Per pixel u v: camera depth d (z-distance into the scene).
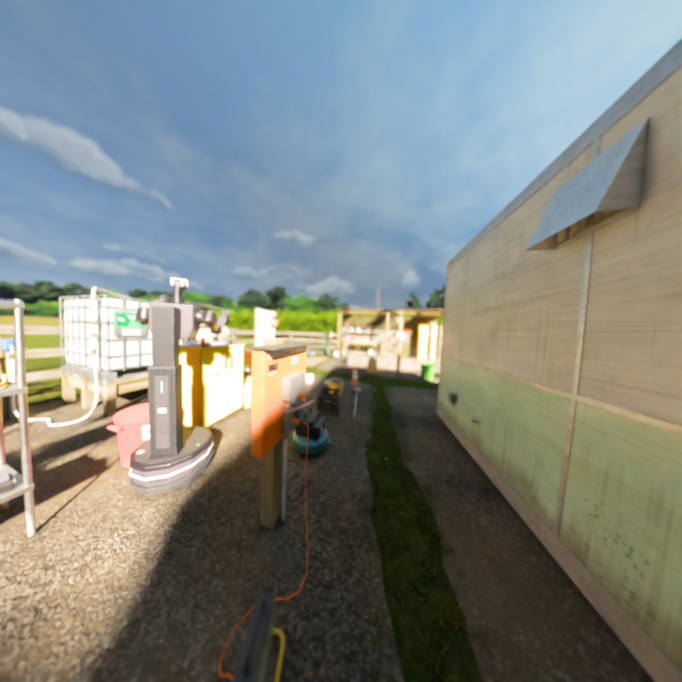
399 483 1.356
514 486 1.171
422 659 0.592
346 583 0.782
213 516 1.048
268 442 0.788
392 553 0.903
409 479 1.397
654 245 0.618
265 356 0.738
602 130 0.774
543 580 0.802
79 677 0.527
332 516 1.085
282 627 0.651
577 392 0.842
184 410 1.875
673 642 0.525
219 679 0.541
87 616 0.645
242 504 1.135
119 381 2.194
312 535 0.974
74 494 1.122
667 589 0.545
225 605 0.698
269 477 0.986
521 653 0.605
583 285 0.837
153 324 1.144
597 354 0.773
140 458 1.159
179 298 1.328
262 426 0.747
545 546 0.933
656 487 0.584
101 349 2.119
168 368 1.171
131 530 0.943
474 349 1.760
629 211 0.683
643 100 0.652
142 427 1.379
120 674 0.537
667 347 0.580
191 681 0.534
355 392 3.430
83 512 1.017
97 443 1.628
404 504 1.182
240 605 0.701
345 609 0.703
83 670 0.539
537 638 0.638
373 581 0.791
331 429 2.113
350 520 1.065
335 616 0.684
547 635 0.645
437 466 1.545
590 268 0.813
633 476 0.639
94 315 2.020
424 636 0.642
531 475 1.054
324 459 1.596
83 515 1.000
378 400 3.123
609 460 0.710
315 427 1.600
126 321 2.228
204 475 1.347
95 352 2.041
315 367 5.855
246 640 0.513
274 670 0.561
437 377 5.045
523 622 0.676
